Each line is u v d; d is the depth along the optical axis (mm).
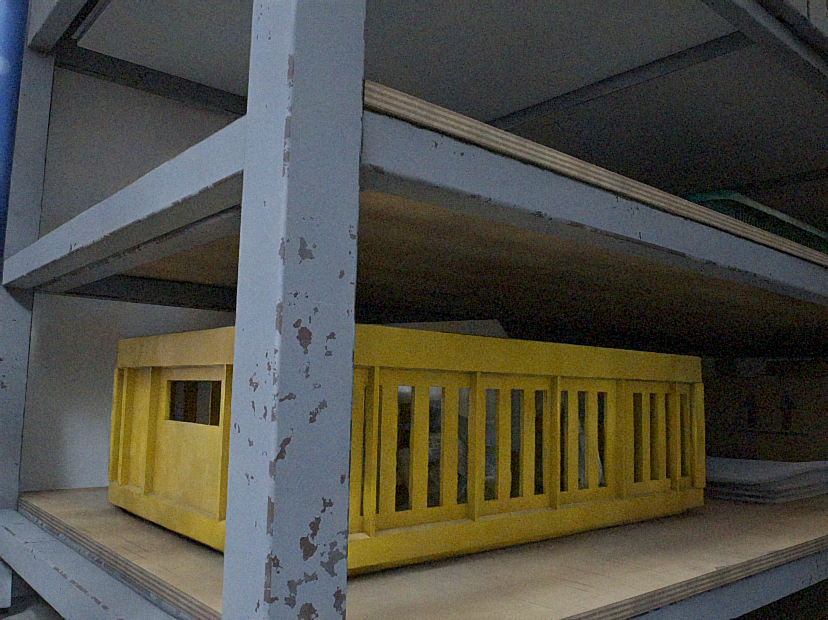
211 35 792
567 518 606
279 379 288
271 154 306
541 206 412
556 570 506
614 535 637
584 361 637
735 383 1430
